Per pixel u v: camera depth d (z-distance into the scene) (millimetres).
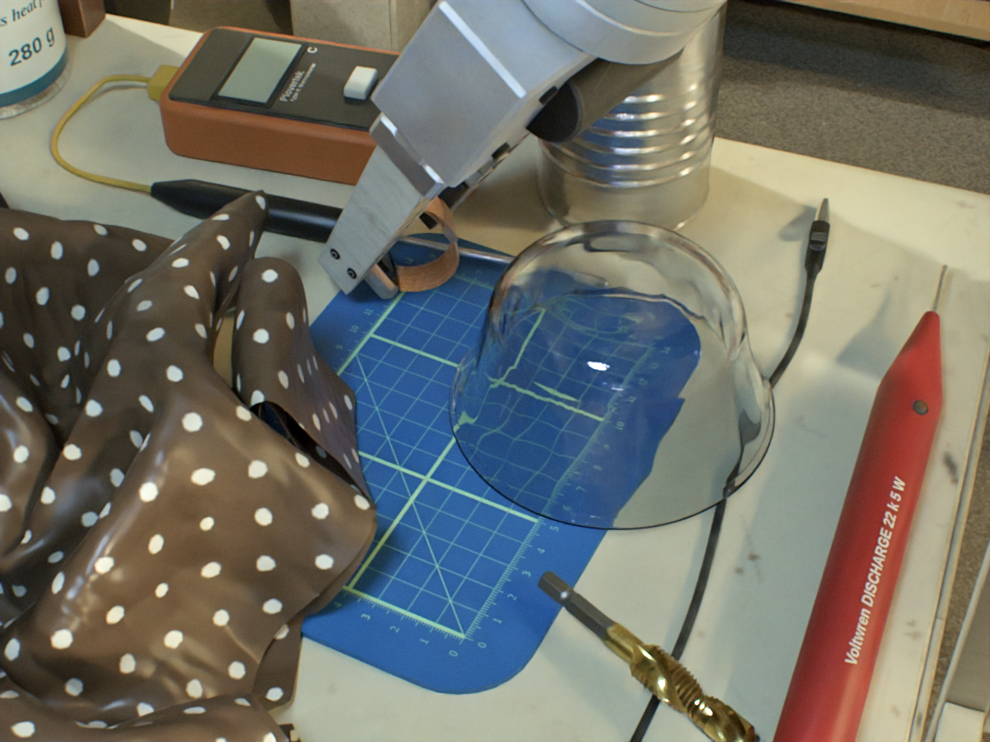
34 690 463
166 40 730
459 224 645
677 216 635
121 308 506
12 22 665
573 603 506
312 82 664
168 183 645
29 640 461
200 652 491
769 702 496
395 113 479
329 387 555
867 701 496
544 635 511
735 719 478
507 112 450
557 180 631
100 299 584
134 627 475
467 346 596
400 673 500
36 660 460
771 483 555
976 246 637
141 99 701
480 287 617
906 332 605
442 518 541
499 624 513
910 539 539
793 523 543
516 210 651
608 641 498
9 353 543
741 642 511
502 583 523
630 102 590
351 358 591
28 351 558
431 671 501
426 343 597
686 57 582
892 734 489
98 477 500
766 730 490
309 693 498
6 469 504
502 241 638
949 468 560
